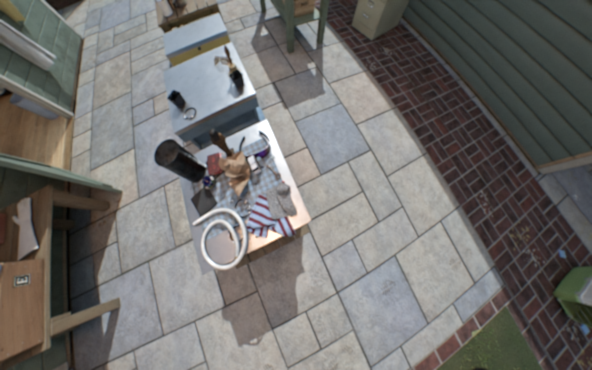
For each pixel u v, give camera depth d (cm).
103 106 164.6
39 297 72.6
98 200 122.5
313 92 164.3
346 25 199.7
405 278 115.9
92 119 159.7
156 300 111.2
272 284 115.7
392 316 108.2
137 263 118.1
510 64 132.7
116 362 98.1
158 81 173.1
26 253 78.3
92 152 147.4
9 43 118.4
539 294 108.8
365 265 118.8
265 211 63.8
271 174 69.7
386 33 196.2
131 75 178.3
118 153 146.6
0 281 62.6
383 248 122.1
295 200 66.7
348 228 126.9
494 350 99.1
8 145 151.5
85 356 98.3
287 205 64.1
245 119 103.6
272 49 184.2
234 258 58.7
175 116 80.2
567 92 108.2
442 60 183.5
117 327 104.5
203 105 81.9
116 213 129.5
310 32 194.0
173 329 105.5
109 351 99.8
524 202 131.1
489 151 146.8
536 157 137.7
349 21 202.2
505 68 136.5
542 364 95.3
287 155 144.5
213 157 68.4
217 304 111.1
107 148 148.5
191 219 64.4
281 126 152.5
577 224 124.4
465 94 167.7
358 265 119.0
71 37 185.9
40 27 150.6
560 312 104.6
